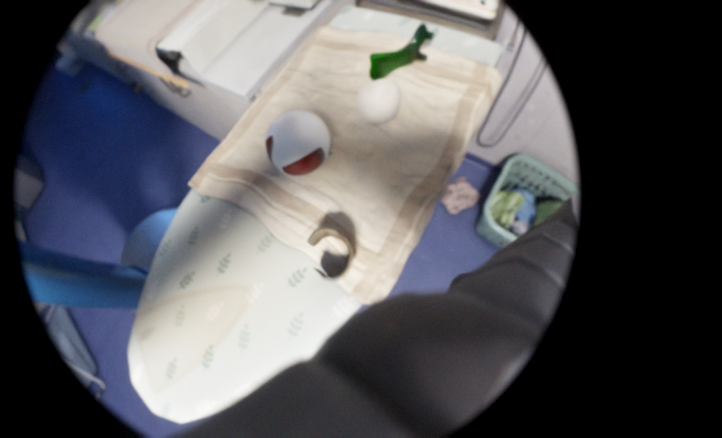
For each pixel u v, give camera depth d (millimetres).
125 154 1868
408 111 368
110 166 1872
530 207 875
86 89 2575
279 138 307
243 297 334
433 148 337
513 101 754
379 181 341
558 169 815
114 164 1865
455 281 111
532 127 775
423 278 1027
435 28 420
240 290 339
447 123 344
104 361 1267
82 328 1392
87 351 1293
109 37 730
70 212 1826
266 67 584
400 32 437
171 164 1675
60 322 1458
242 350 308
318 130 309
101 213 1705
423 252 1065
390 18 459
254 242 360
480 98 344
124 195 1700
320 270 312
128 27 695
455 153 327
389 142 359
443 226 1081
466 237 1036
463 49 388
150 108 2000
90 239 1645
